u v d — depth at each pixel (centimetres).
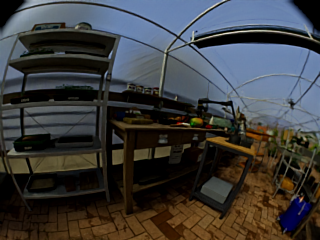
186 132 103.7
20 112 49.1
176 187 144.5
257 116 821.8
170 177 122.8
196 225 82.8
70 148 72.4
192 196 115.7
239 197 120.6
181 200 119.3
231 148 83.0
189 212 100.4
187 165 159.0
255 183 153.2
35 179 64.3
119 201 104.4
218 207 90.6
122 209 94.7
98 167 127.1
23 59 20.5
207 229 76.7
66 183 76.9
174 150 152.2
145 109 144.3
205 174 187.1
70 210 71.1
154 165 147.3
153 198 118.3
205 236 68.9
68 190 73.2
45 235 32.1
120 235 64.9
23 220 26.4
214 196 101.4
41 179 69.5
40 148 54.8
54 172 89.8
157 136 83.4
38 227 33.8
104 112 77.4
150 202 111.2
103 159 86.6
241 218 82.9
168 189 138.5
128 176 77.9
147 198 117.0
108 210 88.8
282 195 100.3
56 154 60.4
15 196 38.4
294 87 157.1
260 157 327.9
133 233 70.0
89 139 91.7
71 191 75.4
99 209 86.2
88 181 93.2
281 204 81.4
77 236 49.3
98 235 58.6
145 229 76.2
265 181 156.7
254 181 160.5
